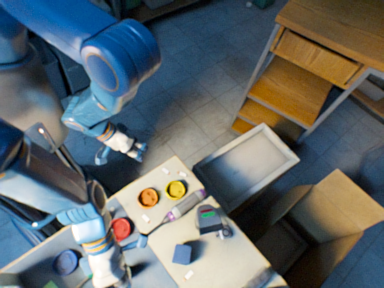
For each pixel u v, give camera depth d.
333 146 2.114
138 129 1.976
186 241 0.871
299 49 1.286
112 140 0.736
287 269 1.533
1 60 0.553
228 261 0.855
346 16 1.287
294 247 1.645
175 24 2.643
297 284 1.276
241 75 2.395
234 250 0.875
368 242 1.751
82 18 0.398
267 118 1.850
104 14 0.413
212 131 2.048
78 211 0.459
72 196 0.407
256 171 1.295
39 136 0.658
